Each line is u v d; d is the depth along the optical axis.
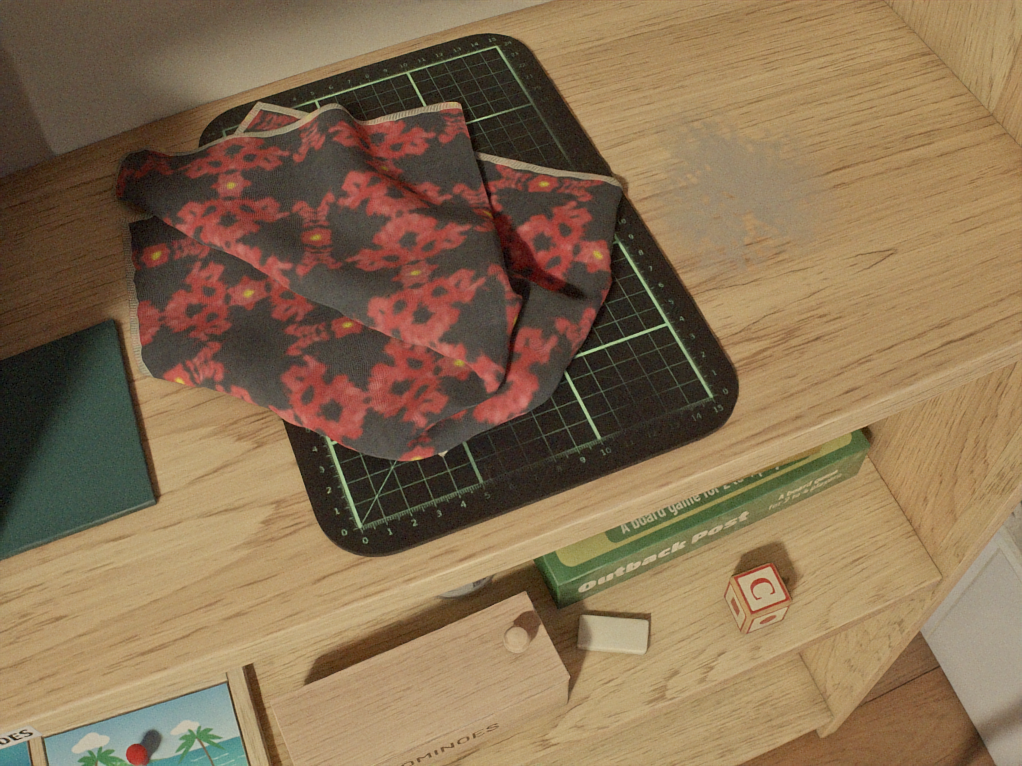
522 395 0.432
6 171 0.536
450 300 0.438
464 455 0.434
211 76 0.545
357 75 0.558
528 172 0.513
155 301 0.484
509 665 0.682
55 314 0.484
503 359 0.429
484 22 0.582
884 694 1.150
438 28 0.579
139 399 0.457
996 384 0.620
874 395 0.445
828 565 0.768
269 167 0.511
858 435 0.773
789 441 0.438
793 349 0.459
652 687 0.725
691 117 0.536
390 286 0.452
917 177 0.511
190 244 0.501
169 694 0.719
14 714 0.382
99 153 0.541
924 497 0.751
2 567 0.415
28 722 0.382
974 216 0.497
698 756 1.052
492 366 0.424
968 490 0.689
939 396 0.688
